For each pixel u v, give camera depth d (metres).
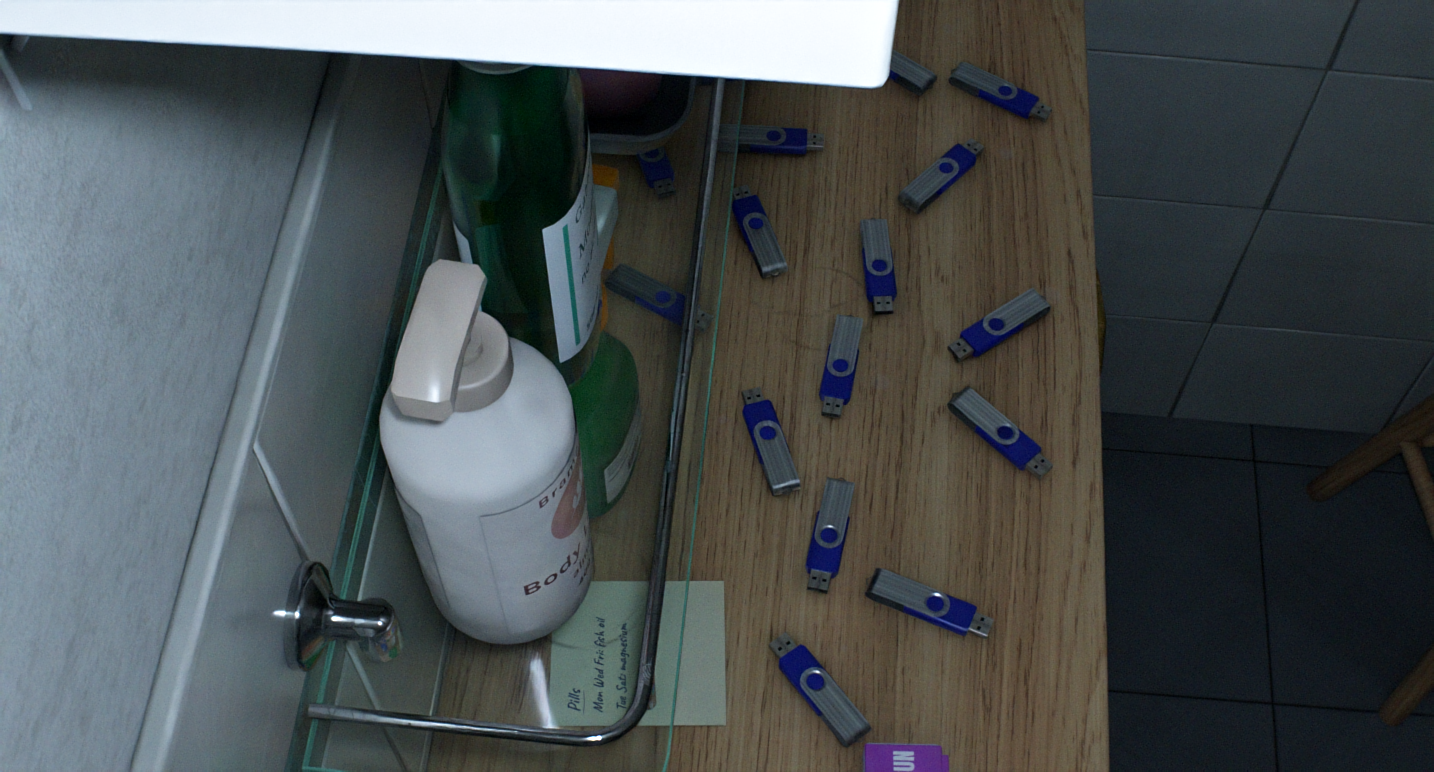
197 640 0.533
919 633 0.967
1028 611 0.974
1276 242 1.662
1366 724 1.758
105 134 0.455
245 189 0.578
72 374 0.447
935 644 0.964
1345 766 1.734
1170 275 1.728
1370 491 1.909
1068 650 0.960
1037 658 0.958
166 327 0.514
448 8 0.211
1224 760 1.741
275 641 0.623
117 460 0.484
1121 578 1.856
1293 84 1.468
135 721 0.513
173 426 0.527
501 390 0.533
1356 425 1.935
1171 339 1.827
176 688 0.522
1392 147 1.523
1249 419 1.948
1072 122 1.171
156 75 0.488
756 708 0.944
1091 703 0.943
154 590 0.521
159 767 0.509
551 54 0.216
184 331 0.530
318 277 0.642
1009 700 0.945
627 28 0.211
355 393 0.713
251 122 0.578
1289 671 1.793
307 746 0.632
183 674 0.525
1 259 0.400
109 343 0.471
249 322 0.595
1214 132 1.534
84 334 0.453
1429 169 1.542
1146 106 1.515
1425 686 1.693
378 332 0.745
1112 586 1.851
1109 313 1.797
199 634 0.535
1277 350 1.822
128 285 0.481
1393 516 1.891
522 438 0.546
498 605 0.617
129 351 0.486
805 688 0.939
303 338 0.629
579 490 0.595
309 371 0.641
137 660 0.511
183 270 0.525
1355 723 1.759
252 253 0.591
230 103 0.554
